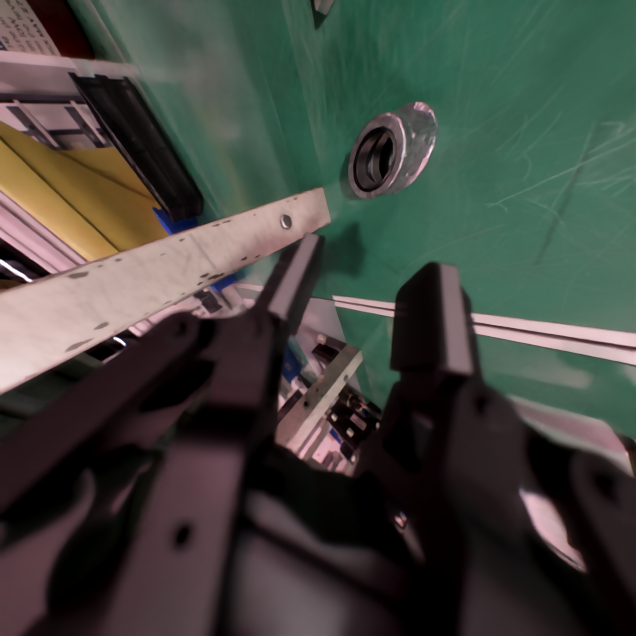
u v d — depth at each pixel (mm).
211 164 293
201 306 2478
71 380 302
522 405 153
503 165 83
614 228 73
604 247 77
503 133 78
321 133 134
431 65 80
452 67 77
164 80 242
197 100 217
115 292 87
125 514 234
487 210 96
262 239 134
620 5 51
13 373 73
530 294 105
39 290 72
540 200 82
